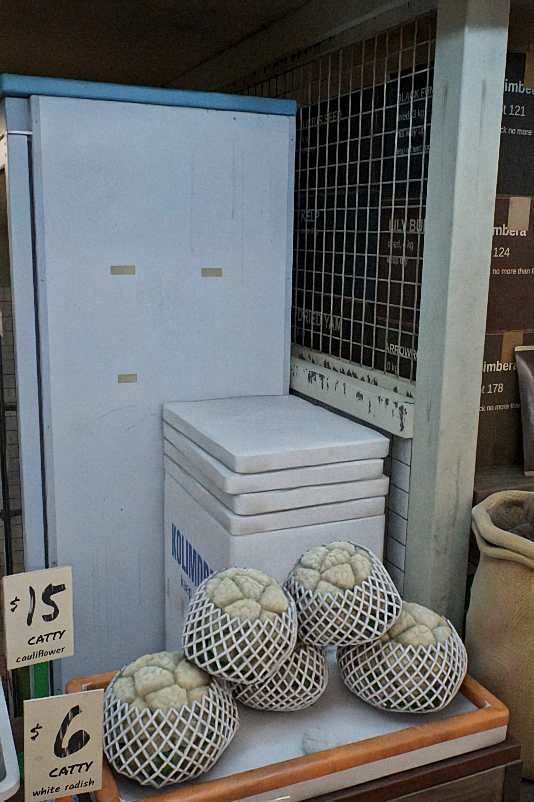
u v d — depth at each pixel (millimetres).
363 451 1358
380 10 1400
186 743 964
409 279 1577
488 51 1187
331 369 1685
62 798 889
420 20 1769
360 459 1361
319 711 1145
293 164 1660
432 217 1271
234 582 1054
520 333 1507
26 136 1446
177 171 1566
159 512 1695
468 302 1263
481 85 1193
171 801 924
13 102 1464
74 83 1454
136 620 1724
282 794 980
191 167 1576
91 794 982
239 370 1705
